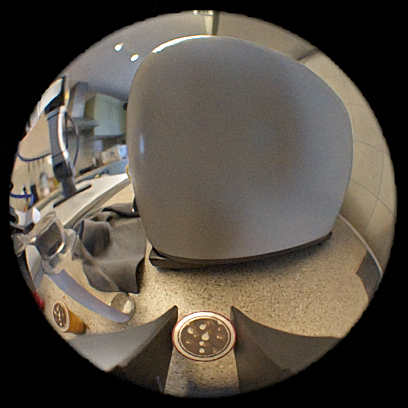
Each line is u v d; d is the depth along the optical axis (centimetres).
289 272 9.4
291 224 7.5
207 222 7.2
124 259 10.7
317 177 5.7
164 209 7.1
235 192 6.2
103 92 101.3
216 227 7.3
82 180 89.7
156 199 6.8
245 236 7.7
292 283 8.1
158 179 6.2
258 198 6.4
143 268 10.8
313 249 11.2
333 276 6.4
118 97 151.3
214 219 7.0
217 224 7.2
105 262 9.0
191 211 6.8
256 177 5.8
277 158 5.3
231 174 5.8
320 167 5.4
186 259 9.1
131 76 93.2
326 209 7.1
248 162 5.5
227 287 9.2
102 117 115.8
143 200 7.4
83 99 60.5
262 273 10.0
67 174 22.1
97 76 46.7
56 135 11.3
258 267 10.8
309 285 7.1
